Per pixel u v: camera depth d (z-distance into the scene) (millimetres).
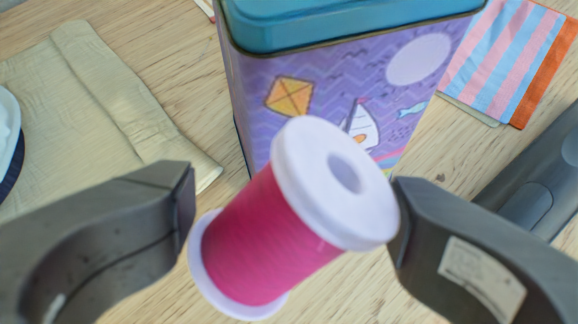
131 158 281
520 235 75
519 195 244
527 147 274
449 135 292
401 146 222
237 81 168
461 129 295
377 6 123
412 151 285
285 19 118
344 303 230
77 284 68
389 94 171
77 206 73
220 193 268
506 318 67
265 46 125
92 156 281
